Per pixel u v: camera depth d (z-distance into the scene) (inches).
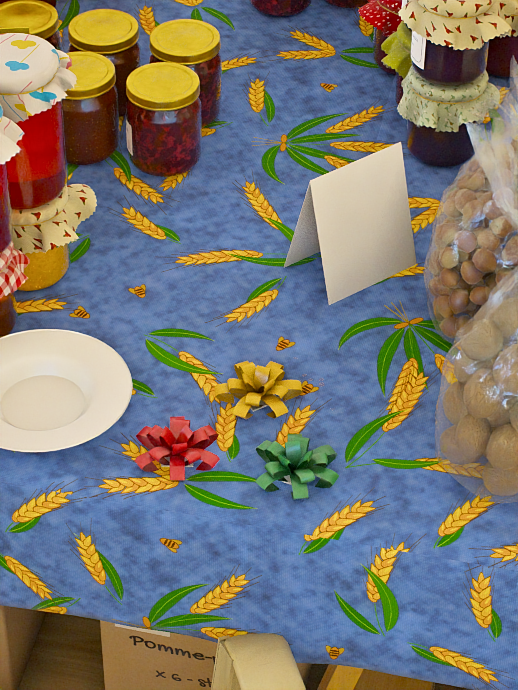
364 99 67.82
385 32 67.24
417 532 50.80
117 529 52.37
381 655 53.52
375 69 69.44
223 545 51.92
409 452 53.27
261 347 56.83
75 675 73.45
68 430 52.83
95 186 63.35
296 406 54.75
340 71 69.30
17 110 53.48
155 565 53.19
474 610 51.23
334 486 52.16
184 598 54.01
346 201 57.50
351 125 66.47
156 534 52.19
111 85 62.68
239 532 51.41
